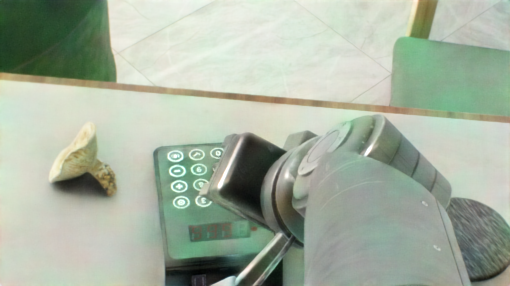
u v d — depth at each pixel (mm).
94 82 959
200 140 924
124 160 899
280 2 2462
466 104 1610
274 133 939
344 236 427
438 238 428
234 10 2425
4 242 829
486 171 936
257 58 2326
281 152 651
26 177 875
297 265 845
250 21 2406
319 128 949
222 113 949
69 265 821
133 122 929
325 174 511
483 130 970
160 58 2292
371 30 2431
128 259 831
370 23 2447
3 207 852
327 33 2407
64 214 854
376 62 2361
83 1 1504
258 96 970
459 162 940
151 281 820
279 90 2266
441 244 423
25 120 917
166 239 809
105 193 873
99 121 926
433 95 1615
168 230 815
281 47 2358
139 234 848
